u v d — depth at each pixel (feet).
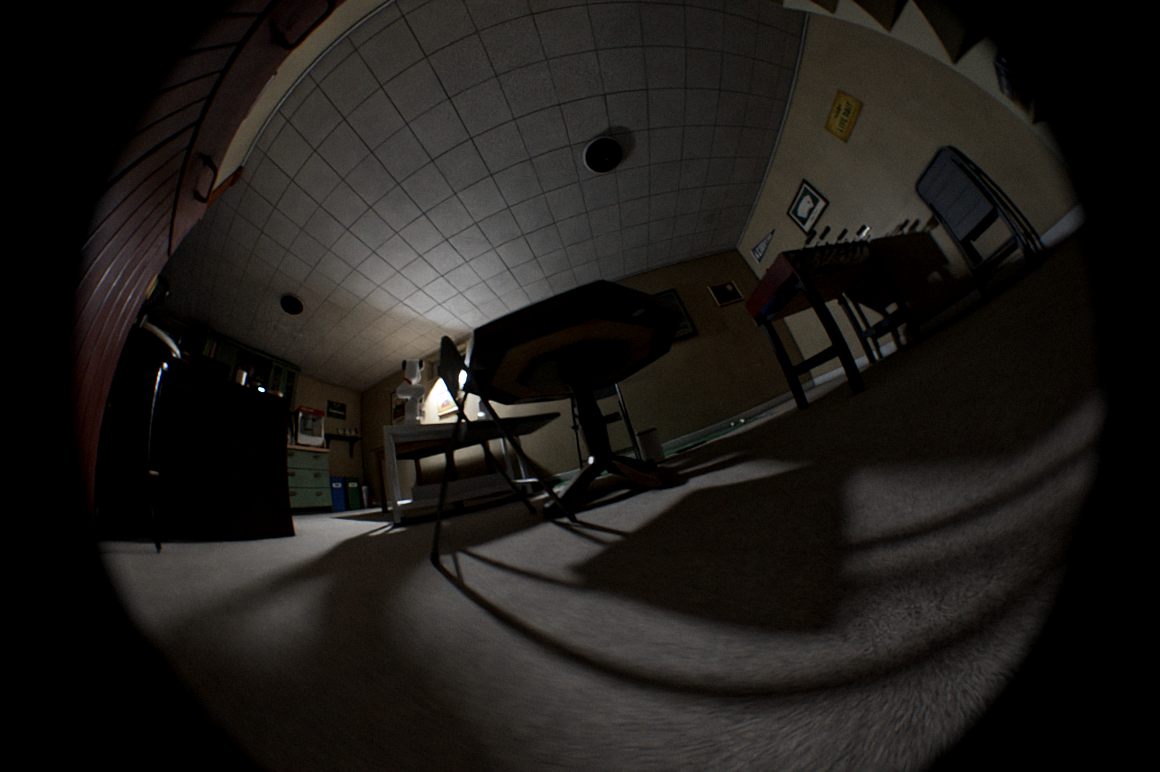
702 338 8.240
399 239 4.752
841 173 2.647
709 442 5.623
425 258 5.730
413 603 0.811
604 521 2.185
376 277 5.409
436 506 6.818
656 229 7.407
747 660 0.262
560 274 8.475
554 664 0.445
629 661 0.418
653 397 7.981
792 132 3.191
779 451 2.148
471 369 3.194
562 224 6.387
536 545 1.870
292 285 3.606
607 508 2.686
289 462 4.430
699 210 6.794
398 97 1.677
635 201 6.127
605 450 3.745
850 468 0.910
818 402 3.594
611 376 5.563
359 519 4.265
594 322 3.034
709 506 1.630
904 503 0.341
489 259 6.764
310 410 6.382
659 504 2.197
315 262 3.664
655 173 5.252
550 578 1.176
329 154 1.770
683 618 0.564
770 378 7.319
